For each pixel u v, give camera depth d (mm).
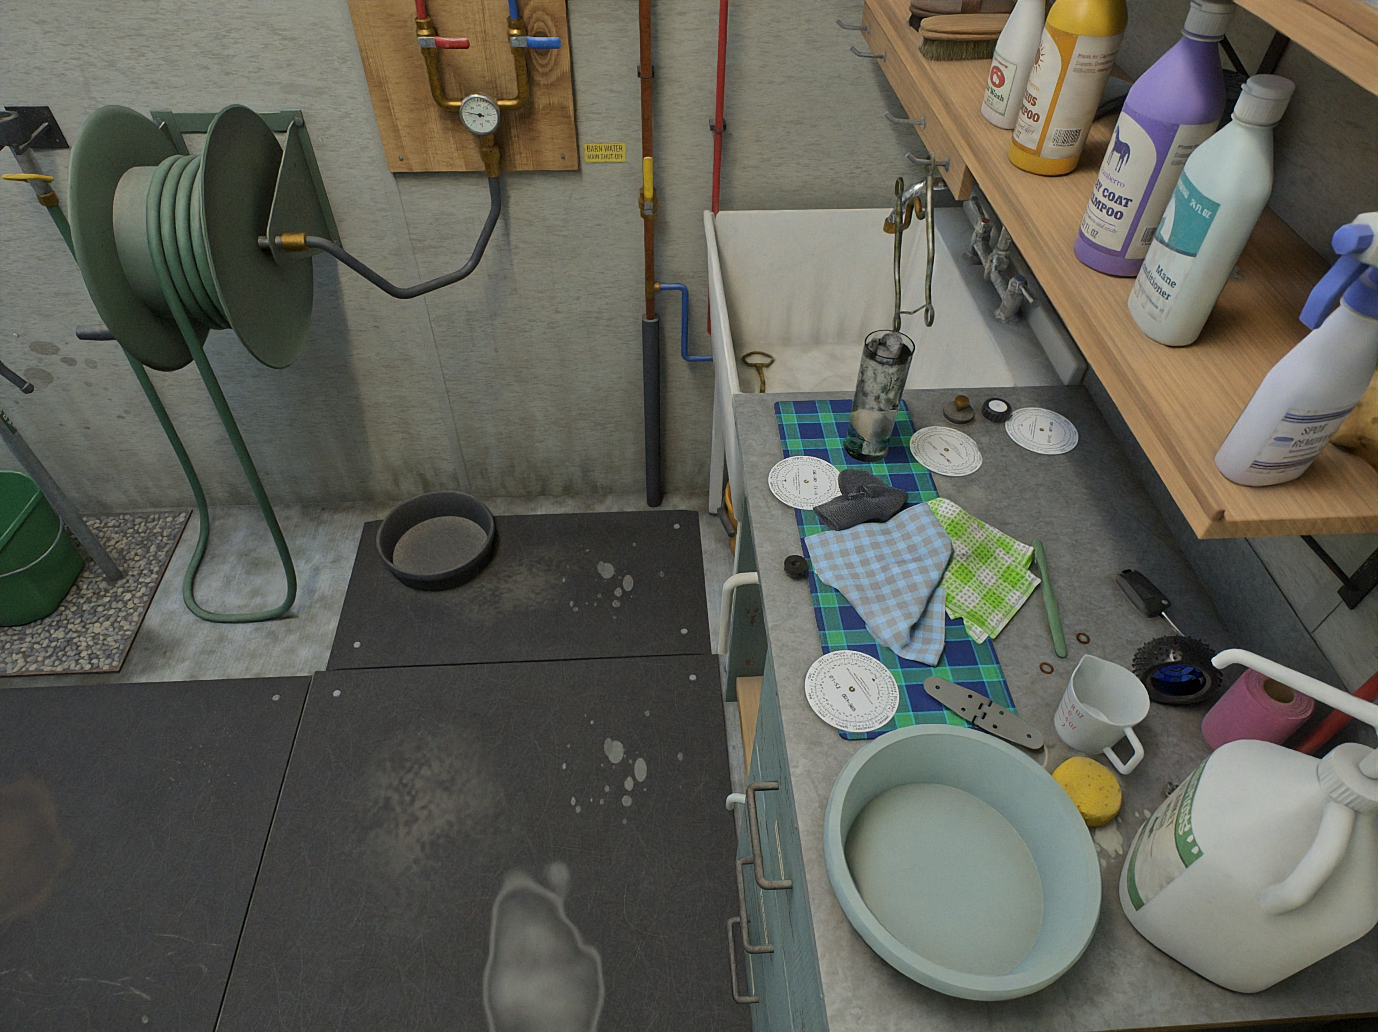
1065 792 825
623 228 1865
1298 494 664
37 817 1782
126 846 1745
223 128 1421
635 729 1944
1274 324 821
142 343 1494
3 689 1995
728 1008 1565
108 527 2339
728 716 1982
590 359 2114
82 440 2201
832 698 984
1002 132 1106
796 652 1033
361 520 2376
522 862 1737
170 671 2037
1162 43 1170
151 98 1613
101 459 2251
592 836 1776
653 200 1767
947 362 1700
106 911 1659
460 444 2290
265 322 1560
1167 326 779
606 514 2395
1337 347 581
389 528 2261
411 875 1716
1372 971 803
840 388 1912
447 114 1652
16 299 1899
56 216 1677
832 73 1656
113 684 2009
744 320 1983
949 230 1768
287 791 1830
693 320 2049
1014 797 869
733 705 2001
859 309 1982
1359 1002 785
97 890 1686
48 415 2136
